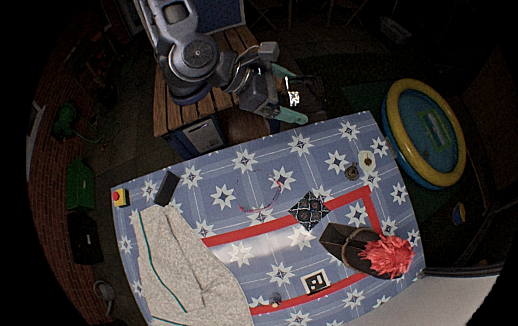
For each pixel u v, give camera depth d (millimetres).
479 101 1491
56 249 556
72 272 657
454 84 2023
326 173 714
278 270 591
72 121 1231
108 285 997
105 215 1336
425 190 1429
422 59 2147
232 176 712
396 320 336
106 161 1556
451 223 1281
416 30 2688
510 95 653
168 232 604
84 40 1197
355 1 2926
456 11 1339
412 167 1364
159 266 543
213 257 600
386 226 633
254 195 687
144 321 938
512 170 881
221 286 559
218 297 528
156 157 1567
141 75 2015
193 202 675
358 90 1817
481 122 1576
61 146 1086
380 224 638
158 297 513
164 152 1584
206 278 568
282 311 528
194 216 656
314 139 763
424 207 1371
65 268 565
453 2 1212
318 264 596
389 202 667
